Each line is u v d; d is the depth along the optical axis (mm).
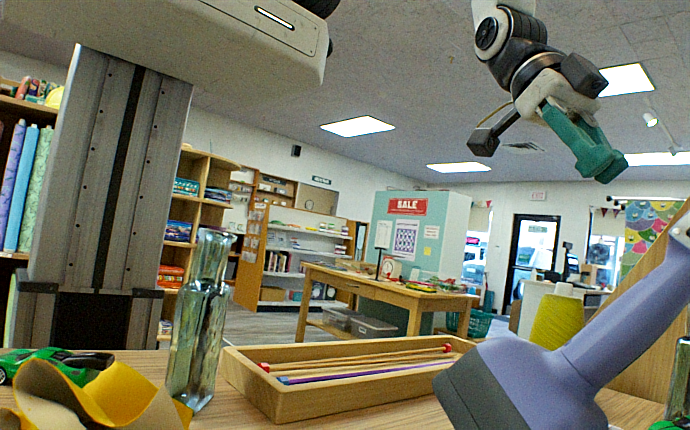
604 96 3702
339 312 3671
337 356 374
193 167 2217
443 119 5246
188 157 2190
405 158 7827
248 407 257
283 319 4683
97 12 452
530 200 7983
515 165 7020
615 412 332
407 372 316
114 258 620
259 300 4916
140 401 197
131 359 301
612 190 6825
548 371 189
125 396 193
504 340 201
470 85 4078
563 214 7453
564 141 331
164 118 662
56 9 451
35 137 1625
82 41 544
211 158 2101
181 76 647
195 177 2160
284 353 337
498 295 8204
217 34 480
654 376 420
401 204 4014
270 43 499
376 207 4295
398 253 3933
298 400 248
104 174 604
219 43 505
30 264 565
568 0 2466
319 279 3670
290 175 7669
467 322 3125
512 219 8255
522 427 168
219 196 2157
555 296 390
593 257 6586
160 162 662
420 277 3678
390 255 3595
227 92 697
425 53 3567
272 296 4985
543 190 7839
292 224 5328
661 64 2936
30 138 1607
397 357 416
